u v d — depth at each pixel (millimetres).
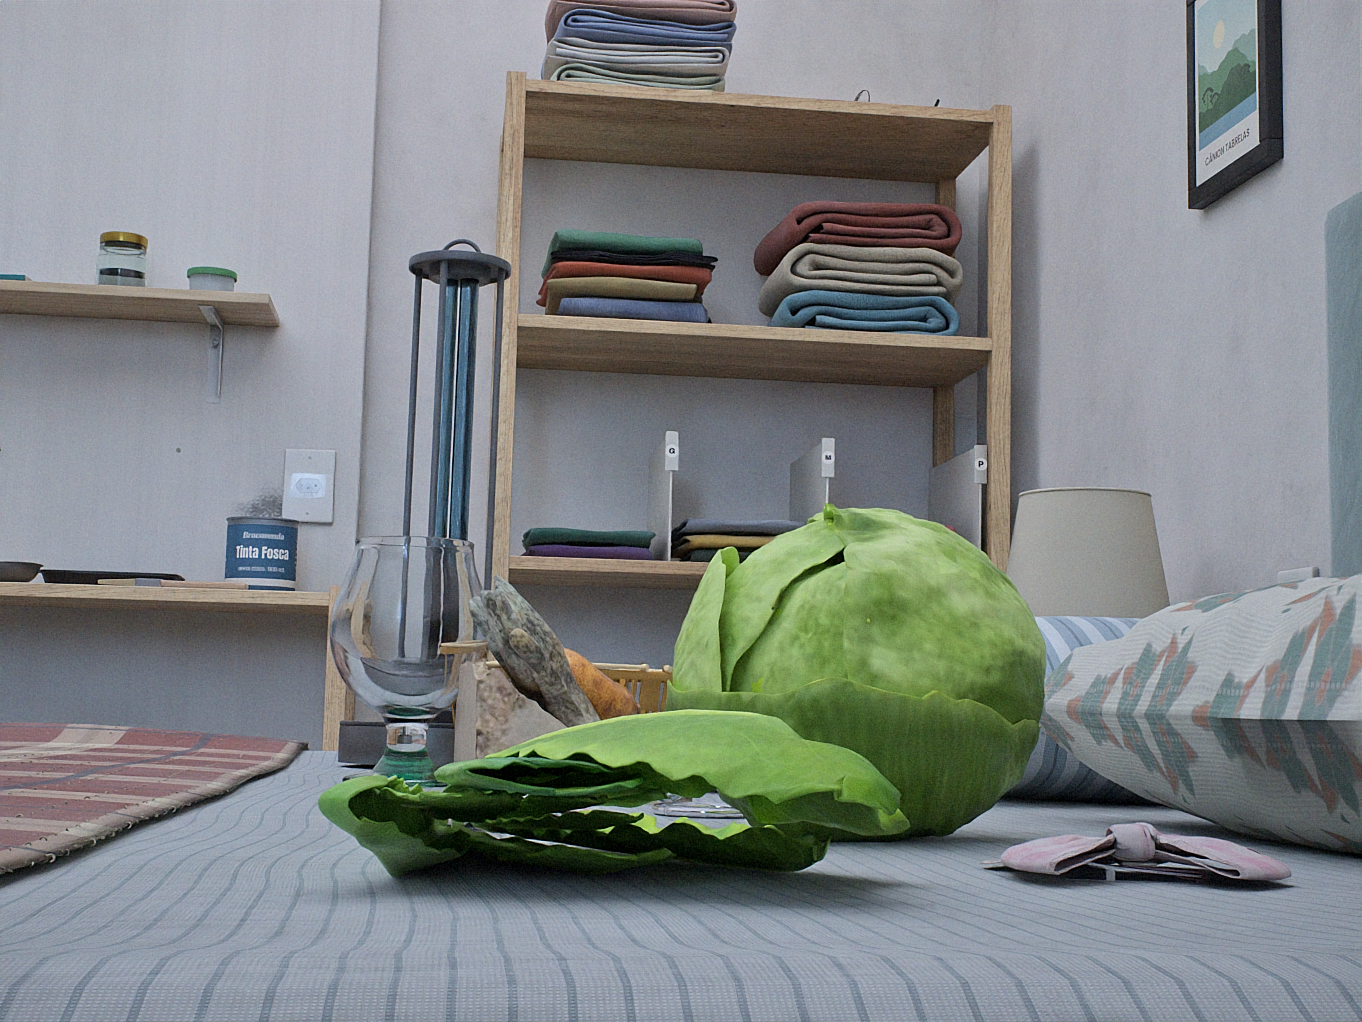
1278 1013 313
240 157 2999
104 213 2961
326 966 312
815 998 308
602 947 383
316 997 294
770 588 755
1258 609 778
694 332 2773
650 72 2875
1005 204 2858
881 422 3157
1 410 2907
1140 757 859
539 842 709
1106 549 2041
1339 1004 317
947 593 737
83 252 2950
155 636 2902
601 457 3086
